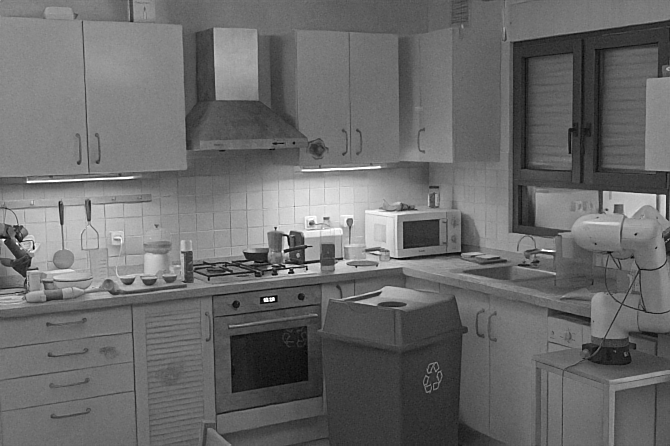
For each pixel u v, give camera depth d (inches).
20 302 159.40
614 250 119.94
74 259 183.44
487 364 172.81
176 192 192.89
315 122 193.13
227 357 176.58
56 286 166.11
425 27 220.77
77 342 162.07
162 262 182.66
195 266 195.43
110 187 185.84
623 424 143.77
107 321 164.44
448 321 166.16
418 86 203.71
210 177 196.34
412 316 158.73
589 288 164.53
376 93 199.98
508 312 166.50
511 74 197.02
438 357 164.31
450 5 212.58
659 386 137.11
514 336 165.47
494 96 198.70
